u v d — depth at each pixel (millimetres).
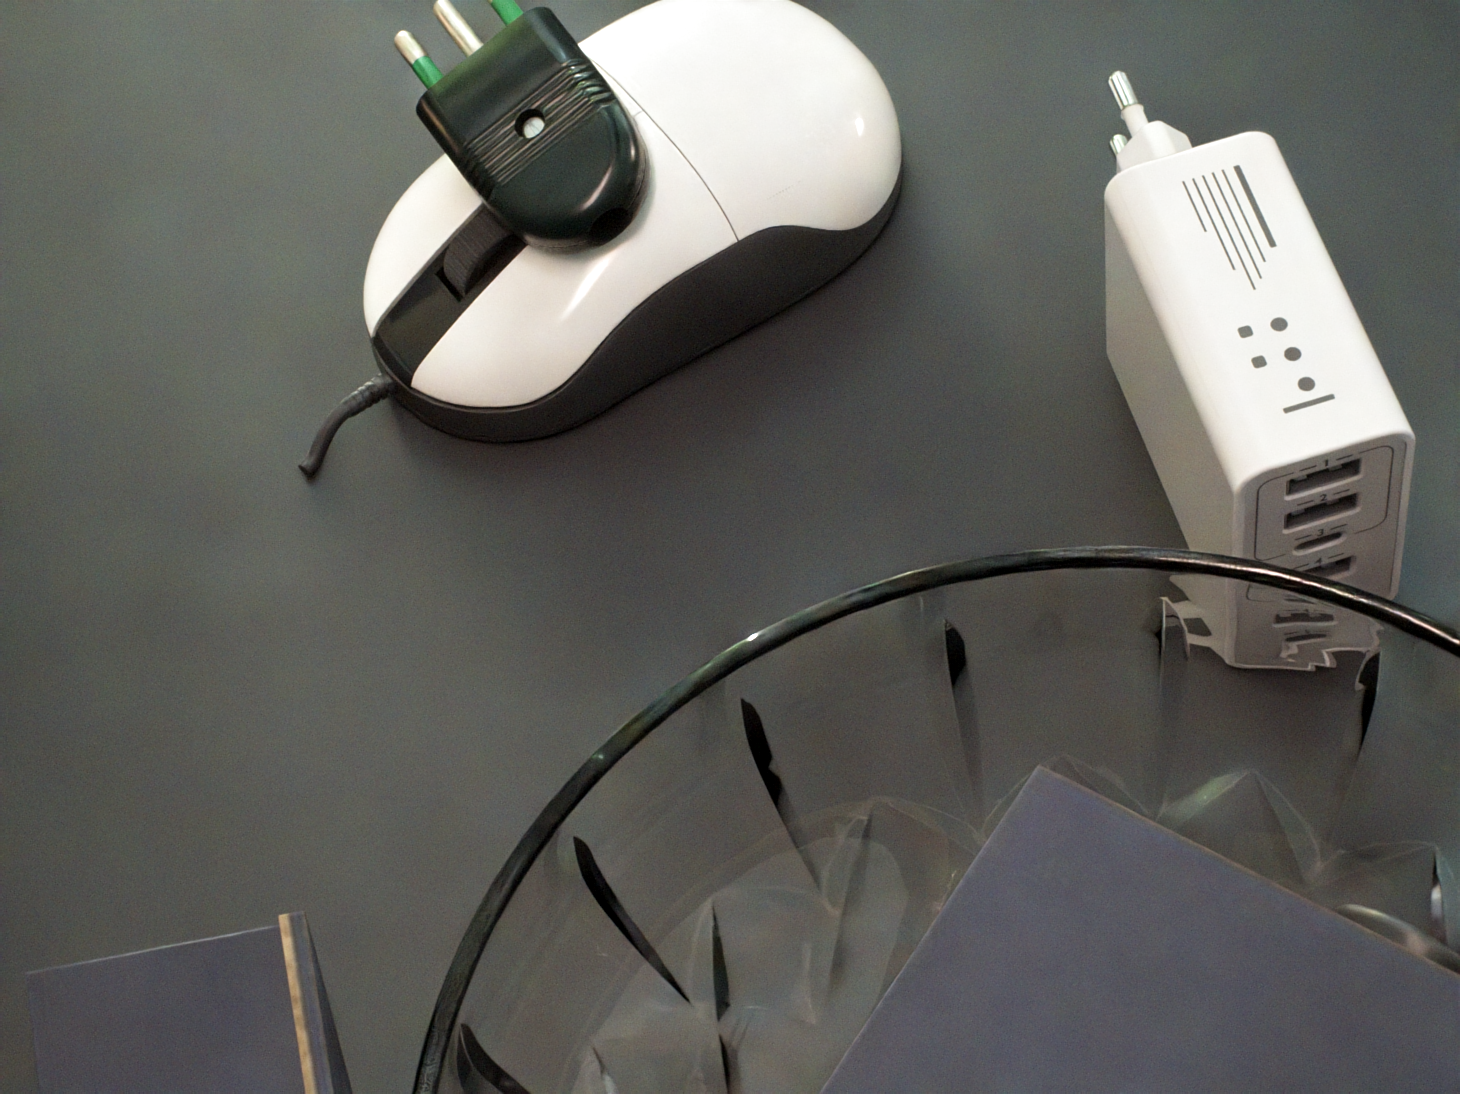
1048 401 689
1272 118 719
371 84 743
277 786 661
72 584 687
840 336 701
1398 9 730
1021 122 724
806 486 684
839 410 692
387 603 679
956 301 703
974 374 694
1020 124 723
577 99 671
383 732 665
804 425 691
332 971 641
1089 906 554
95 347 715
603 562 679
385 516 689
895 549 675
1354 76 722
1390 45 725
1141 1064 540
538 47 678
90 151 741
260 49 751
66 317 720
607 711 663
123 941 648
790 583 674
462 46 690
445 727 664
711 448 690
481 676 669
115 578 687
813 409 693
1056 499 678
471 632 674
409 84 742
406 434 698
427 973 639
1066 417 687
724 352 701
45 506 697
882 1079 550
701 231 678
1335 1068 531
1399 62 723
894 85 731
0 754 670
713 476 687
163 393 708
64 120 745
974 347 697
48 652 680
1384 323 691
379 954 642
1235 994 541
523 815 654
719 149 682
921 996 555
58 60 754
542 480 690
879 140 696
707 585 675
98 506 696
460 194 690
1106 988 547
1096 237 708
